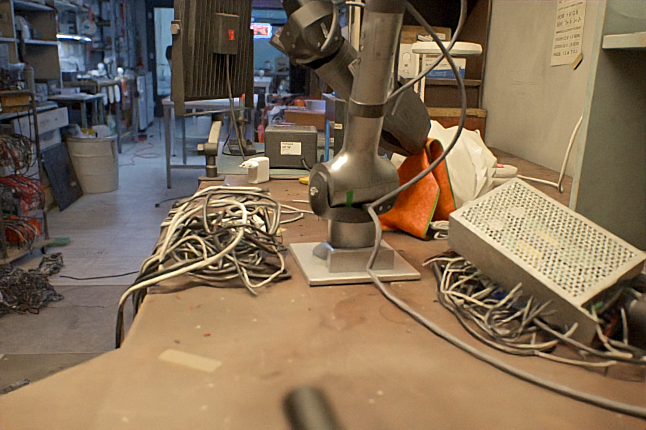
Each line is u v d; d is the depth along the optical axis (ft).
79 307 8.818
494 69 6.578
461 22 2.394
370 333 1.960
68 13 22.686
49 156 14.167
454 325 2.040
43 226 11.832
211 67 4.337
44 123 13.368
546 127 5.376
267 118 12.663
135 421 1.449
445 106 6.964
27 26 16.476
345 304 2.188
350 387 1.631
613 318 1.862
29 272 9.774
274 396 1.576
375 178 2.444
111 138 16.121
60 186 14.373
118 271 10.346
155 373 1.671
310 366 1.736
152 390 1.586
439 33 7.573
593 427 1.482
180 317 2.036
